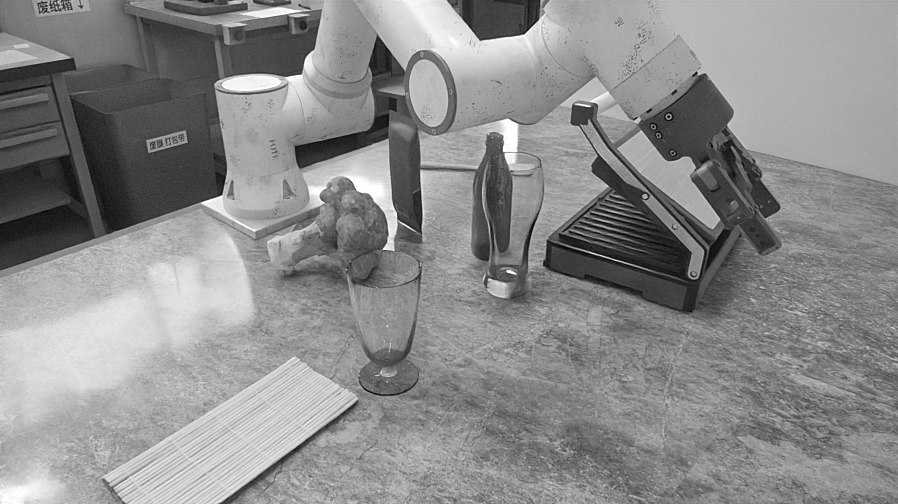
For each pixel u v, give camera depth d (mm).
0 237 2704
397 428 722
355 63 1072
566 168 1392
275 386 764
